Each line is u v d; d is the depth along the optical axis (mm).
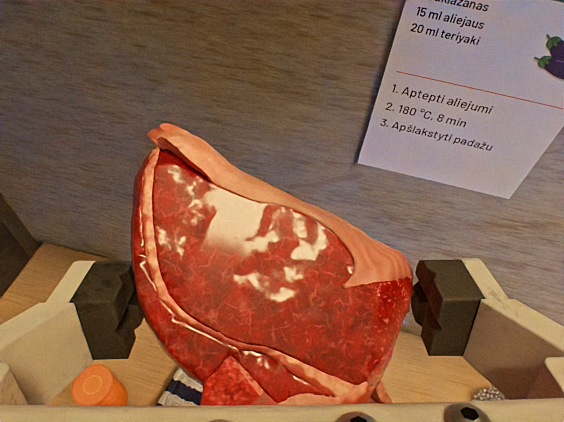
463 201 294
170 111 299
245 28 237
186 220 92
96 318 90
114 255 493
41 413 56
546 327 80
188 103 289
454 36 210
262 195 95
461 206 298
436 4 200
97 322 91
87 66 286
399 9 208
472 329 93
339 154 290
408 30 213
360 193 314
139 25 252
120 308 92
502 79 220
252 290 90
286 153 302
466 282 94
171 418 55
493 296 90
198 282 89
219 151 317
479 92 229
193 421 55
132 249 91
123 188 385
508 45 206
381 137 268
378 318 93
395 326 98
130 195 391
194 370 86
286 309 90
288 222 95
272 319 90
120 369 410
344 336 91
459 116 243
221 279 90
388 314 95
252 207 94
